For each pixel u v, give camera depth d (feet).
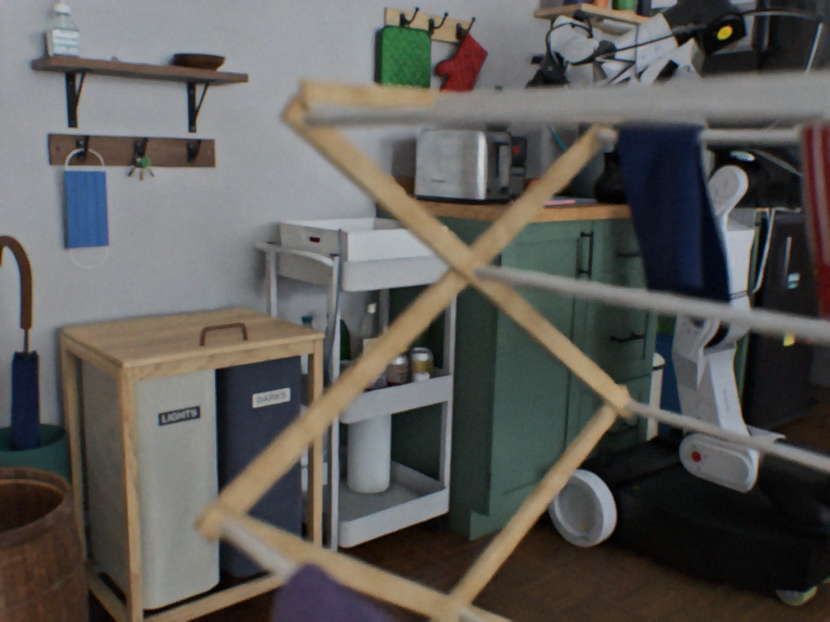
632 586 6.500
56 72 5.727
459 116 1.629
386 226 7.336
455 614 2.773
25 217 5.748
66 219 5.932
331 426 6.292
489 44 8.383
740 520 6.472
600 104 1.372
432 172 7.153
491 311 6.693
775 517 6.392
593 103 1.385
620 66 6.053
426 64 7.723
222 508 2.112
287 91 6.944
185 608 5.488
